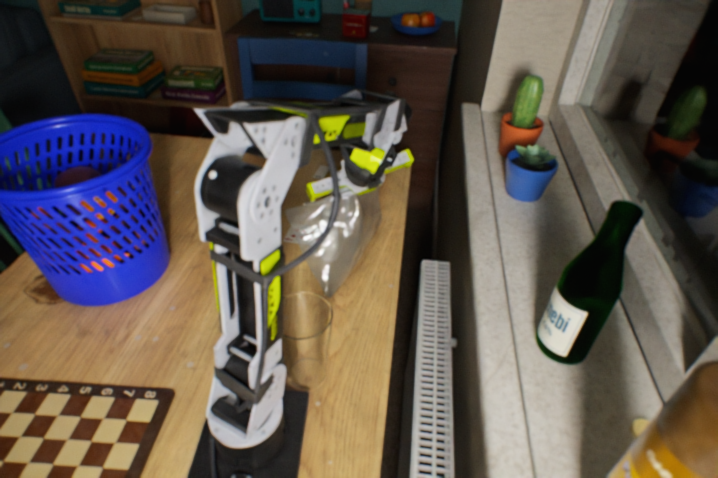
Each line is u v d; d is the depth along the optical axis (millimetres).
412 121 2036
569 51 970
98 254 786
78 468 616
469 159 915
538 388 524
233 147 455
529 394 518
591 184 776
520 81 1042
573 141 885
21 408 679
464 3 1938
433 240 2073
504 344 570
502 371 540
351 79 1954
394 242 999
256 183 416
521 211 785
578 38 926
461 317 1057
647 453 322
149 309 838
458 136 1576
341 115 509
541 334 552
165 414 678
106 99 2292
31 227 709
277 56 1484
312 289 886
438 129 2044
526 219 768
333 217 423
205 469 611
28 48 2295
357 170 666
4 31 2177
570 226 756
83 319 818
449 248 1480
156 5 2134
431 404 858
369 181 727
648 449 321
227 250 499
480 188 836
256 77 2013
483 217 769
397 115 643
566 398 516
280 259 486
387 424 1479
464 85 1560
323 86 1524
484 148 953
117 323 812
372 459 641
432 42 1870
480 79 1169
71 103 2375
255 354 581
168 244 976
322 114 453
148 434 653
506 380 531
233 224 489
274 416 598
